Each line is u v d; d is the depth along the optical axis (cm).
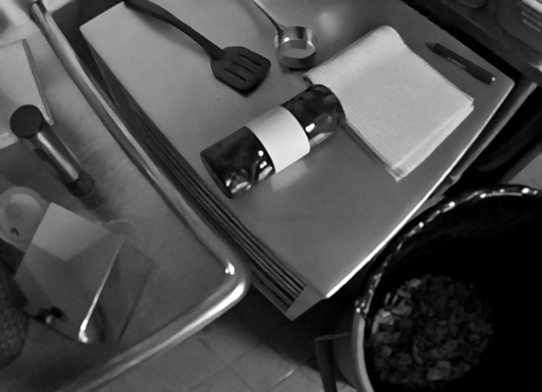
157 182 68.8
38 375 44.9
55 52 88.2
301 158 68.4
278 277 88.2
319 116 65.0
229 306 55.4
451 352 80.0
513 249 83.4
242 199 63.6
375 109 72.4
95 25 86.8
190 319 52.7
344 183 65.2
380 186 64.6
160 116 73.3
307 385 105.2
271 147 61.5
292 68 80.4
